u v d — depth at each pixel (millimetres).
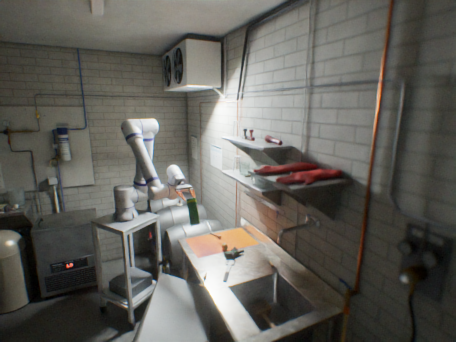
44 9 1708
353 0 1162
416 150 985
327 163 1383
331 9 1272
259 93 1901
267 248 1966
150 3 1589
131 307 2348
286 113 1648
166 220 2712
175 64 2512
